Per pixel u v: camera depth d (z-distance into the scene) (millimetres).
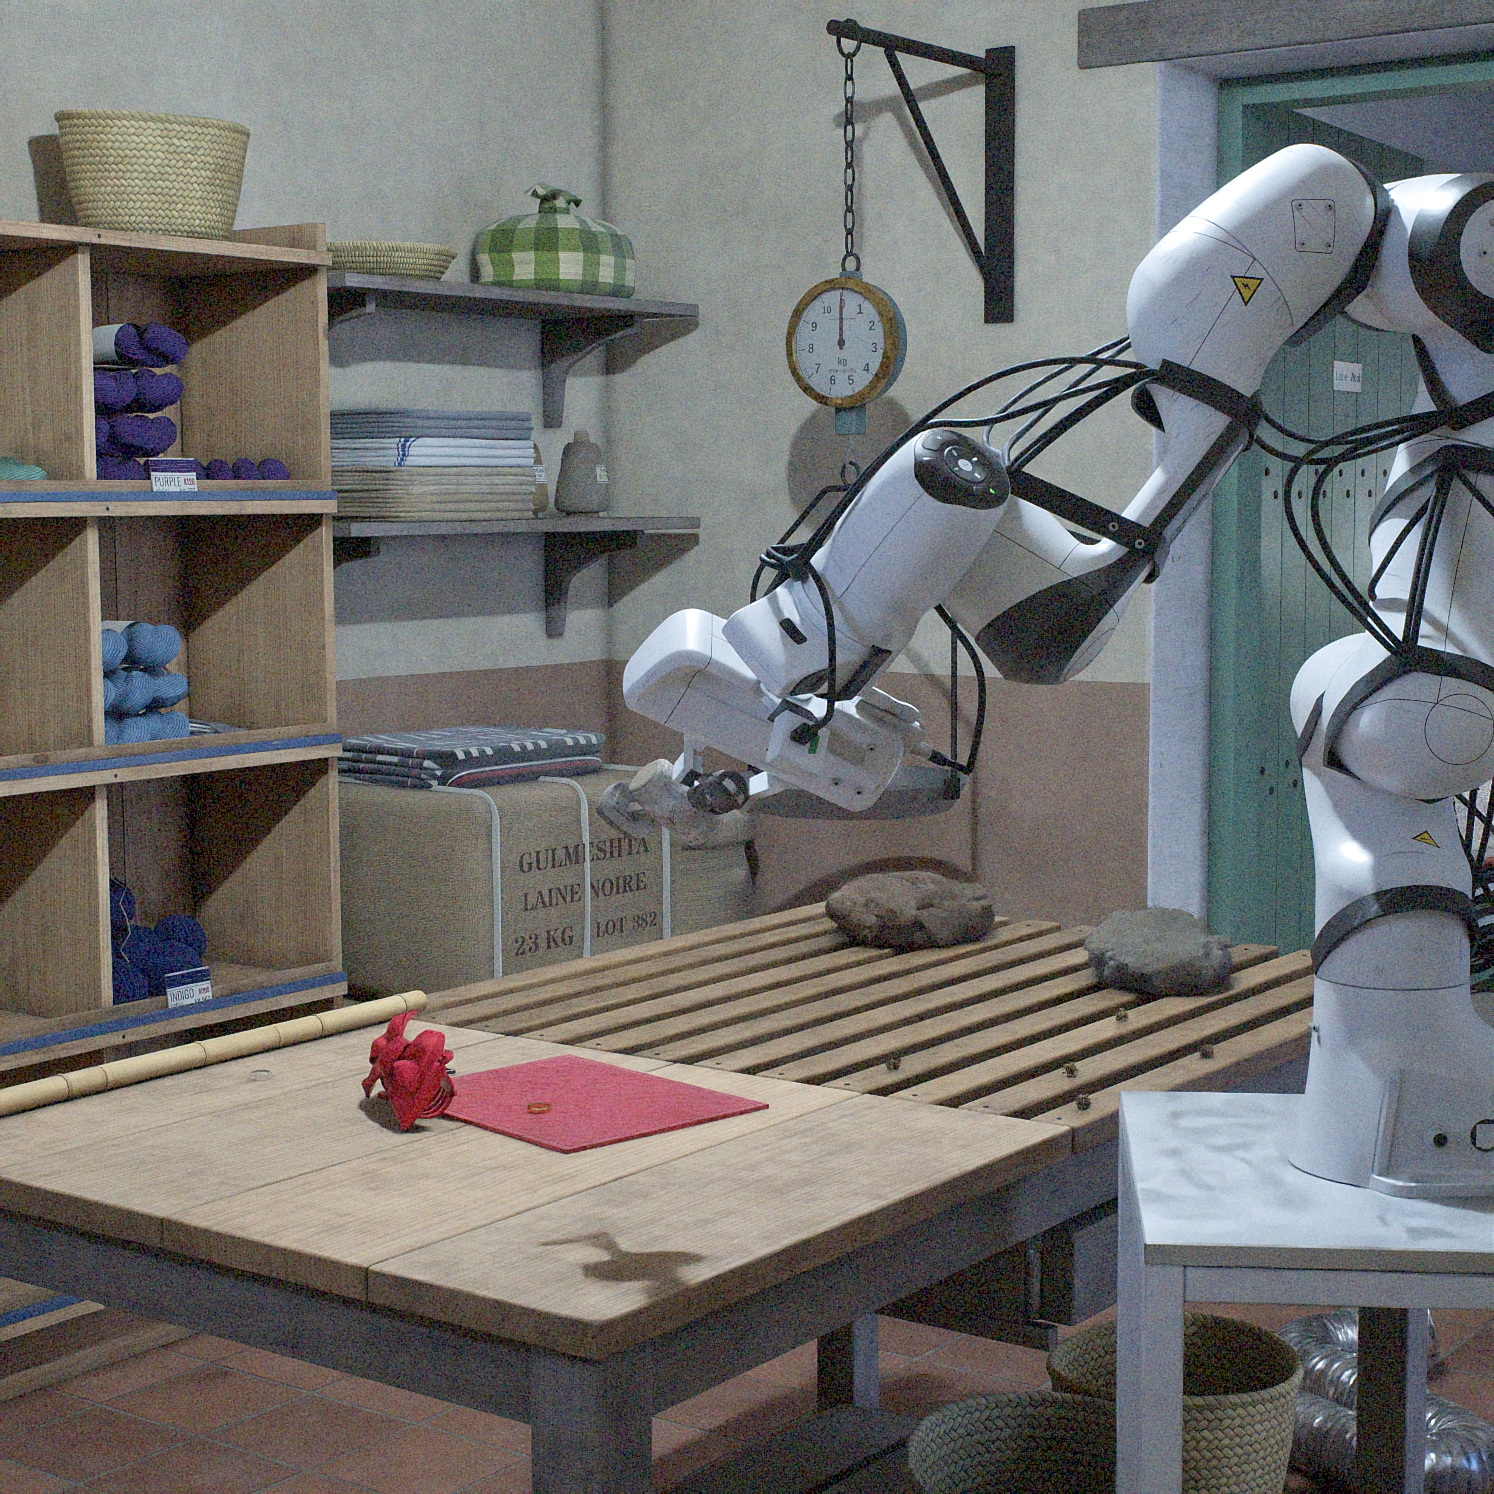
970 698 4839
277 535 4256
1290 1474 3498
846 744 1759
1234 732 4784
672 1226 1840
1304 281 1722
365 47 4691
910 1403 3777
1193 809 4775
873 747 1754
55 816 3901
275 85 4520
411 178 4808
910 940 2943
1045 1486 2730
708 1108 2175
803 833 5098
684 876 4856
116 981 3928
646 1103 2194
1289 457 1805
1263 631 4925
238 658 4338
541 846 4345
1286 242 1712
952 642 4260
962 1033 2529
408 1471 3525
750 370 5078
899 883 2972
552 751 4490
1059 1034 2540
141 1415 3747
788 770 1681
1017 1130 2111
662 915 4607
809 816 4258
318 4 4591
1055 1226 2182
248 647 4321
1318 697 1844
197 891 4450
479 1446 3616
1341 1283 1673
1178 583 4673
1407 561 1786
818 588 1651
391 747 4400
